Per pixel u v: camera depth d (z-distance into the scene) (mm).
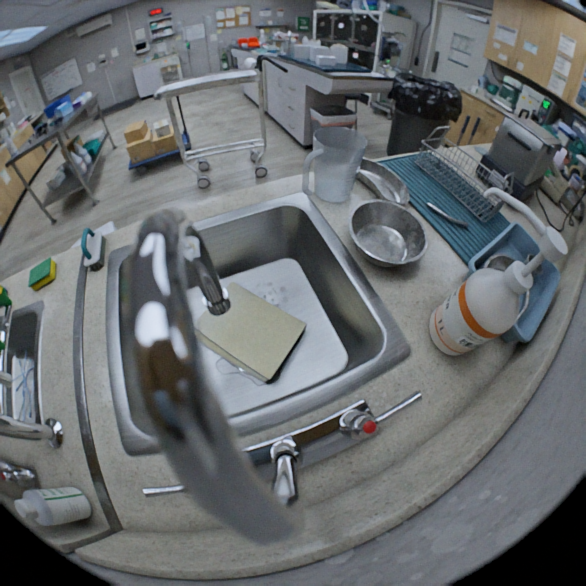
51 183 1791
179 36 3931
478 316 228
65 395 252
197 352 56
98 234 449
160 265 66
